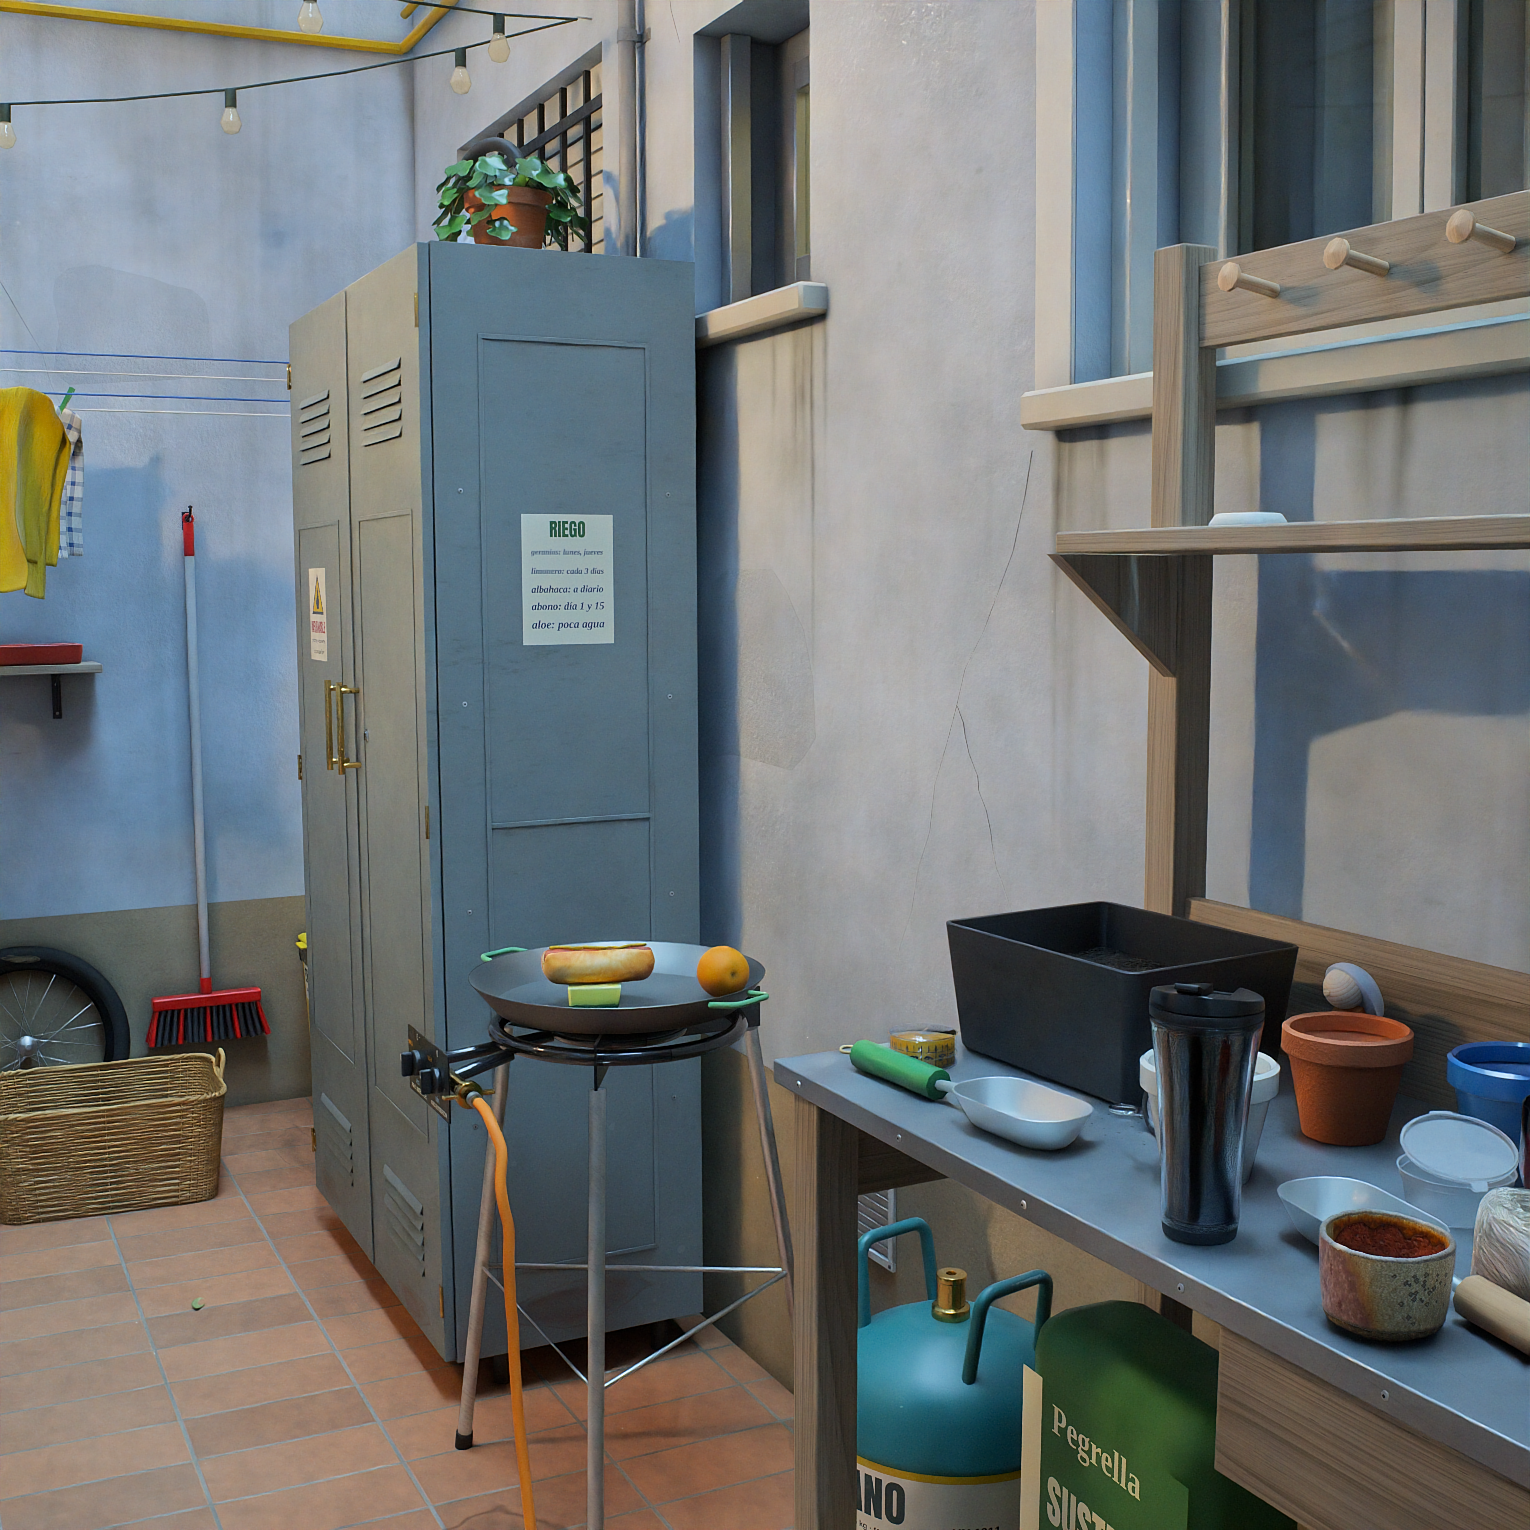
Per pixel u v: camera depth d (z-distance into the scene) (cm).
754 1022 241.7
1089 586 162.2
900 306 228.5
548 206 269.6
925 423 224.6
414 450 255.9
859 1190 158.2
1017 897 211.8
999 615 212.1
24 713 395.1
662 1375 280.0
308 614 325.0
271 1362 284.0
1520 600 143.8
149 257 398.2
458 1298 268.0
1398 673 156.2
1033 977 149.0
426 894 262.2
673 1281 285.3
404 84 421.6
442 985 262.4
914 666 230.2
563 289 260.8
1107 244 196.6
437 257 251.4
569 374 262.5
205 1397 271.2
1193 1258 109.8
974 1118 135.6
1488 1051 128.2
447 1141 265.0
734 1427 262.3
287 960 428.6
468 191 271.5
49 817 399.7
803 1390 158.5
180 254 401.4
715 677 284.8
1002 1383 183.1
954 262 216.6
